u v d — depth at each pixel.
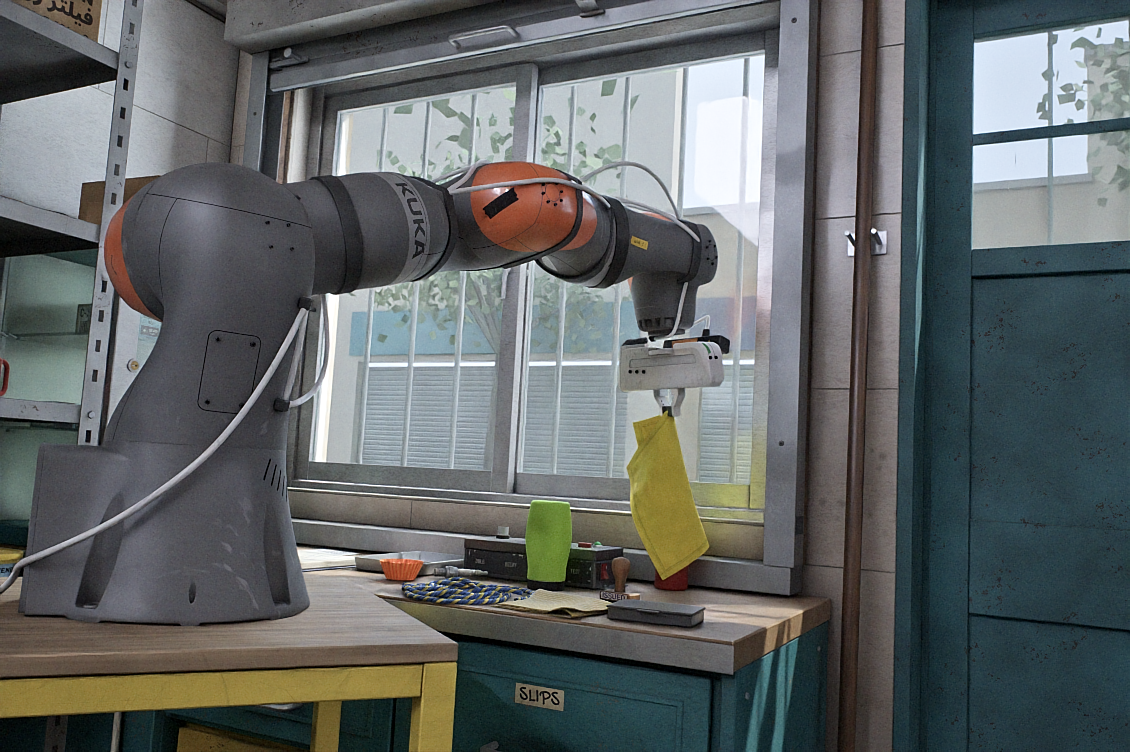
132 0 1.633
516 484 1.978
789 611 1.353
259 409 0.895
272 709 1.323
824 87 1.666
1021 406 1.618
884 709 1.502
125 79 1.617
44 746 1.464
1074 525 1.561
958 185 1.692
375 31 2.070
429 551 1.828
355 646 0.766
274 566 0.904
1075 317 1.597
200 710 1.438
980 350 1.658
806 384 1.583
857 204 1.565
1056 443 1.587
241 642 0.754
